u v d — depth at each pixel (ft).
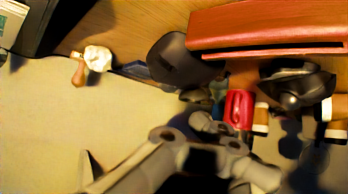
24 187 1.255
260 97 1.782
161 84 0.931
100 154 1.771
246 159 0.292
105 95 1.812
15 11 0.488
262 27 0.481
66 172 1.535
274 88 0.884
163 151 0.263
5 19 0.529
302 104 0.830
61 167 1.507
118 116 1.908
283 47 0.544
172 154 0.273
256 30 0.489
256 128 1.922
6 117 1.199
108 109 1.834
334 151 2.324
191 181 0.326
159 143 0.276
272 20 0.467
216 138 0.402
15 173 1.216
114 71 1.764
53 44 1.463
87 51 1.098
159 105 2.263
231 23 0.540
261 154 3.137
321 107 1.133
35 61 1.364
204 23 0.599
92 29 0.907
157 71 0.831
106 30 0.901
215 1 0.566
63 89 1.539
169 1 0.607
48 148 1.438
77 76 1.287
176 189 0.314
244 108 1.577
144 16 0.727
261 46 0.587
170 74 0.830
